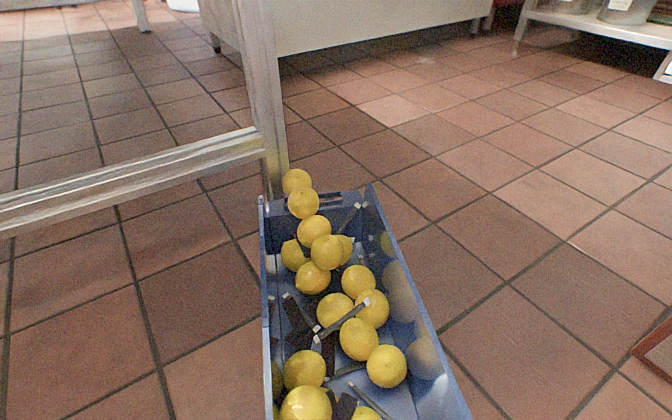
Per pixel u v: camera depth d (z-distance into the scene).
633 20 1.347
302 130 1.138
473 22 1.861
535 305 0.648
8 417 0.505
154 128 1.148
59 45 1.810
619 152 1.047
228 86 1.413
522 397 0.525
